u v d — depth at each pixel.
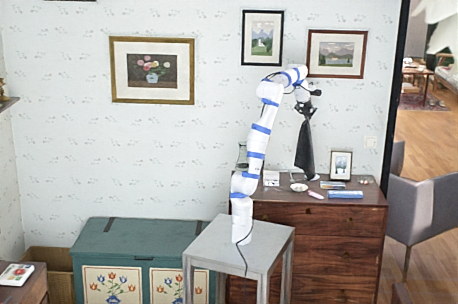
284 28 3.353
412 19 10.485
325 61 3.397
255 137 2.552
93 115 3.563
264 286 2.477
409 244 3.895
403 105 8.420
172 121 3.561
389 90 3.457
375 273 3.353
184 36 3.385
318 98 3.486
